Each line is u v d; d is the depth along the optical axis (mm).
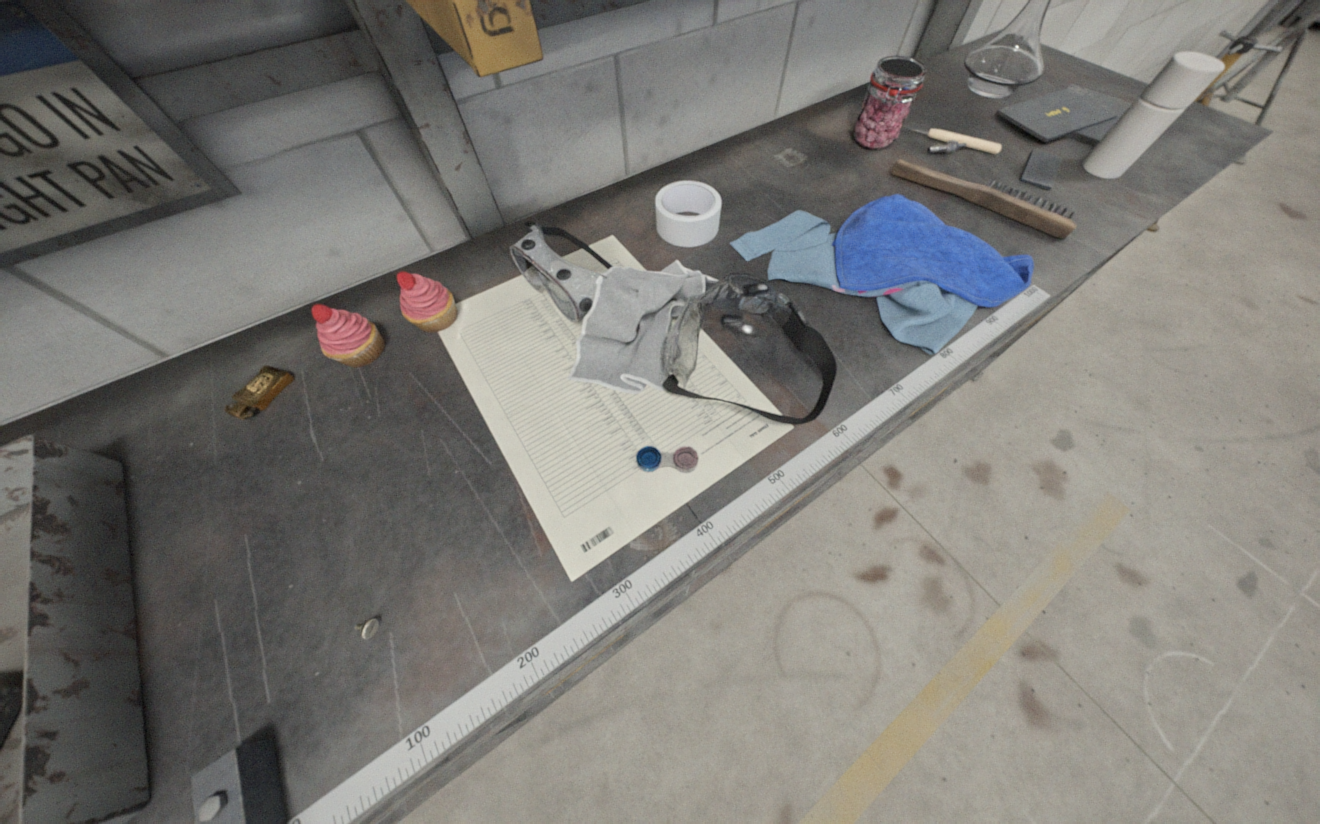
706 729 1046
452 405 503
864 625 1163
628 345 542
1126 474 1387
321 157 557
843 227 652
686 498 446
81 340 550
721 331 561
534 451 473
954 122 832
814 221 648
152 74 418
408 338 554
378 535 426
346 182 592
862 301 589
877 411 498
